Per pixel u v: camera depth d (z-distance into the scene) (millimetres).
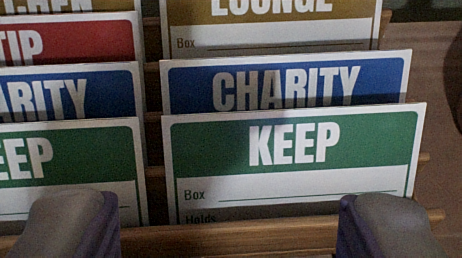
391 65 246
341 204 101
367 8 278
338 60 243
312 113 230
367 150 240
